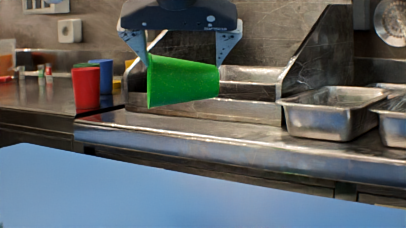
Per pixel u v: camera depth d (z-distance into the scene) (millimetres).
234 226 797
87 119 1301
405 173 887
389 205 935
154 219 832
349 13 1428
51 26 2249
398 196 924
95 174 1072
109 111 1468
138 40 851
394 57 1509
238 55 1653
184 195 940
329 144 1004
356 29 1516
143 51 874
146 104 1360
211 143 1093
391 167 899
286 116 1061
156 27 821
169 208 879
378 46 1530
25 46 2360
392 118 942
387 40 1440
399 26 1426
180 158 1173
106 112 1385
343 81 1423
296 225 792
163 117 1303
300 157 991
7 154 1235
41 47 2301
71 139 1426
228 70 1635
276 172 1051
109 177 1051
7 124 1537
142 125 1217
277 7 1559
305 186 1022
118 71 2048
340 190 984
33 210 874
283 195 924
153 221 824
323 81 1322
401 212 819
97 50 2094
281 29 1563
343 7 1393
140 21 814
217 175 1127
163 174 1064
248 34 1624
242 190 957
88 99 1440
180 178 1036
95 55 2102
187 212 859
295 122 1049
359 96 1216
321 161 969
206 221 820
